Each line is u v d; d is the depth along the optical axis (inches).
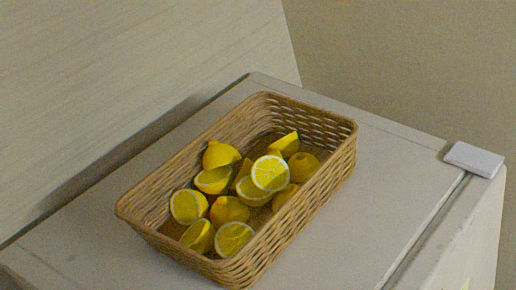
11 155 32.93
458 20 39.80
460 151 38.25
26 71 32.07
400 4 41.75
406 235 33.28
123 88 38.03
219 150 34.48
